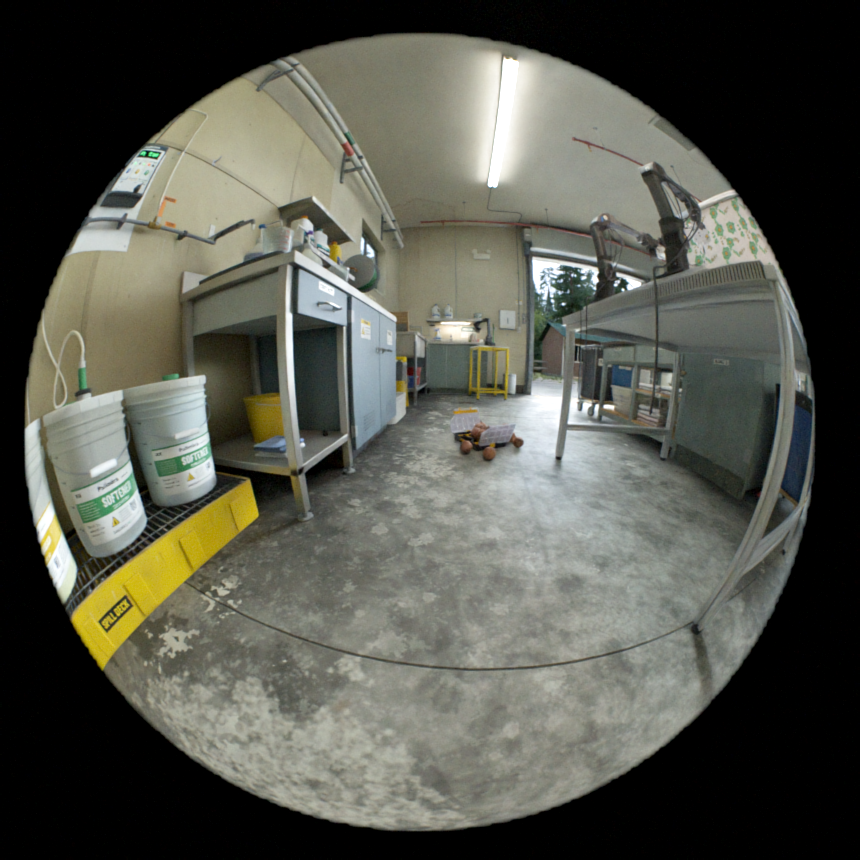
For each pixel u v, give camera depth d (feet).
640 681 0.723
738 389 2.224
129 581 0.904
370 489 3.554
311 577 1.911
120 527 1.071
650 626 1.106
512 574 1.974
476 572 2.035
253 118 1.660
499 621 1.518
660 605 1.244
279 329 2.202
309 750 0.563
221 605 1.409
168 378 1.713
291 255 1.985
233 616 1.346
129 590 0.872
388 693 1.013
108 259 0.918
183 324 2.340
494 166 6.983
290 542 2.331
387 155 6.805
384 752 0.634
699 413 3.373
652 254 2.416
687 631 0.871
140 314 1.706
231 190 2.356
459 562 2.170
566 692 0.878
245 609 1.444
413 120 4.766
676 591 1.296
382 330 5.173
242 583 1.691
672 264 1.302
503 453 4.985
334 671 1.121
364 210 7.979
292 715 0.762
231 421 3.611
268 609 1.502
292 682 0.982
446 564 2.150
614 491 3.226
